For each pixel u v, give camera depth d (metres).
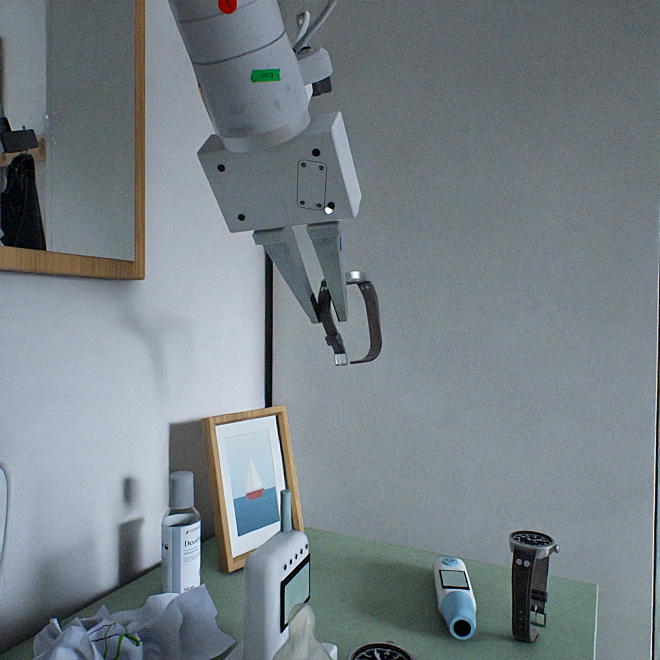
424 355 0.782
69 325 0.575
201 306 0.760
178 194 0.717
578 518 0.698
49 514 0.558
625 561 0.676
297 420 0.874
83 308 0.590
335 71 0.835
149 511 0.680
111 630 0.455
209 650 0.488
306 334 0.864
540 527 0.718
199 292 0.756
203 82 0.389
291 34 0.867
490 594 0.611
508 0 0.725
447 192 0.764
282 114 0.397
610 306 0.679
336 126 0.417
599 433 0.686
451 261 0.763
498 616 0.566
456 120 0.757
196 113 0.745
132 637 0.464
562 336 0.703
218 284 0.793
